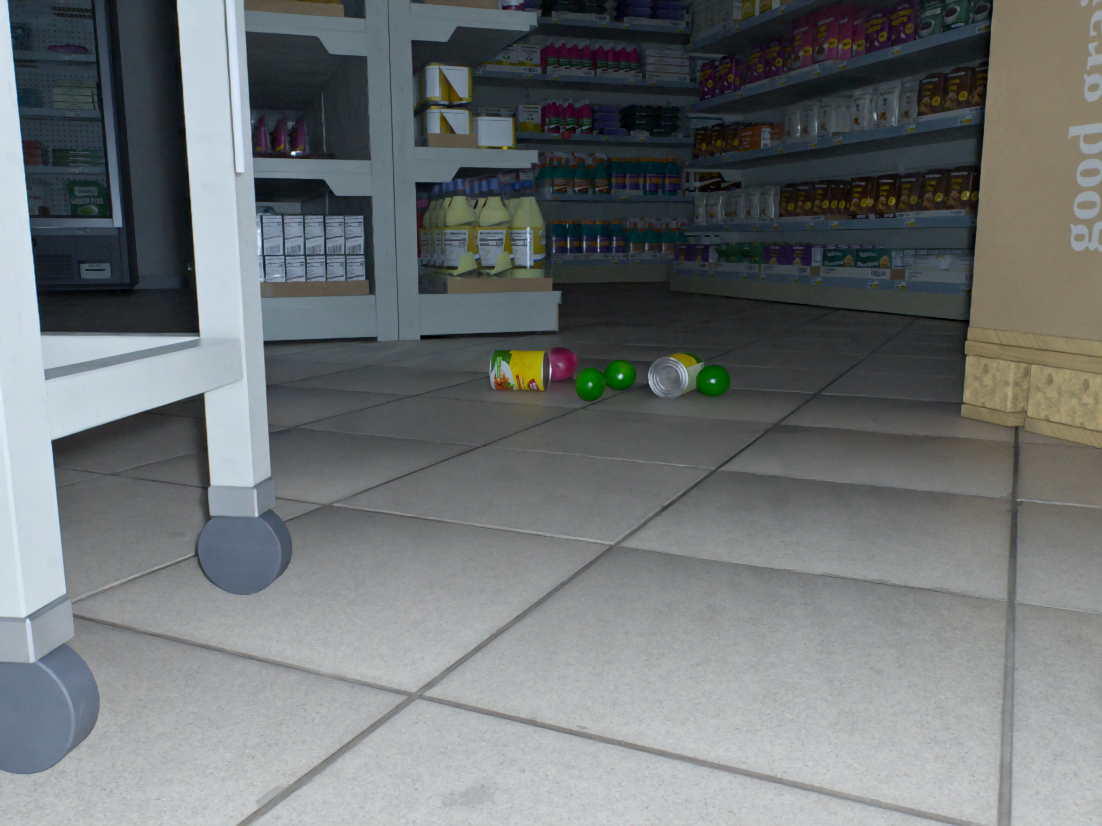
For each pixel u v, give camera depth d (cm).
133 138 576.5
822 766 51.8
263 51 285.7
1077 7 128.9
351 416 156.4
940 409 160.4
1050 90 133.8
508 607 74.4
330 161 263.3
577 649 66.7
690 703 58.9
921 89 354.8
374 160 267.0
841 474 116.2
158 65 574.4
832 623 71.1
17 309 47.6
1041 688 60.6
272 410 162.3
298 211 461.9
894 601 75.3
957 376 198.9
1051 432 136.9
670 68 639.1
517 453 128.4
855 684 61.3
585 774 51.0
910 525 95.4
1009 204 141.8
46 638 50.0
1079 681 61.6
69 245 510.6
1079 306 131.6
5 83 46.5
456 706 59.0
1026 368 143.8
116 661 65.1
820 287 403.8
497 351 181.8
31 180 532.4
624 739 54.7
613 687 61.0
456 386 188.4
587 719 57.0
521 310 288.5
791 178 492.5
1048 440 135.3
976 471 117.4
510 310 287.4
